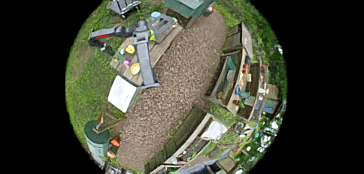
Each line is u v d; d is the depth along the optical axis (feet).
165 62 4.794
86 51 2.457
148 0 3.461
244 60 3.464
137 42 0.753
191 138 3.701
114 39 3.400
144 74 0.949
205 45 5.554
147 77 0.977
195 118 4.721
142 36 0.746
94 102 3.316
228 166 7.499
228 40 5.745
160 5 3.953
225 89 5.262
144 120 4.730
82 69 2.532
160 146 5.304
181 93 5.325
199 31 5.279
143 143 4.823
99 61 3.255
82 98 2.700
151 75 0.987
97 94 3.408
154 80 1.113
